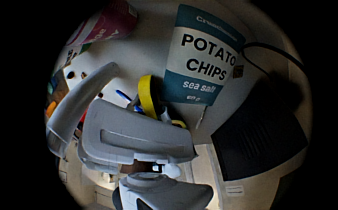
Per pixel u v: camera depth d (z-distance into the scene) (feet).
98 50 0.227
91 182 2.983
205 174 5.361
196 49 0.293
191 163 5.739
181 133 0.529
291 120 0.195
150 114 0.487
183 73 0.395
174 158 0.367
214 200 4.051
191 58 0.328
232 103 0.827
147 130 0.357
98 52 0.238
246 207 0.693
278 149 0.279
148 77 0.386
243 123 0.746
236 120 0.851
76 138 2.210
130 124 0.303
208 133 1.347
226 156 0.889
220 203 1.669
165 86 0.500
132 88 0.543
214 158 3.056
